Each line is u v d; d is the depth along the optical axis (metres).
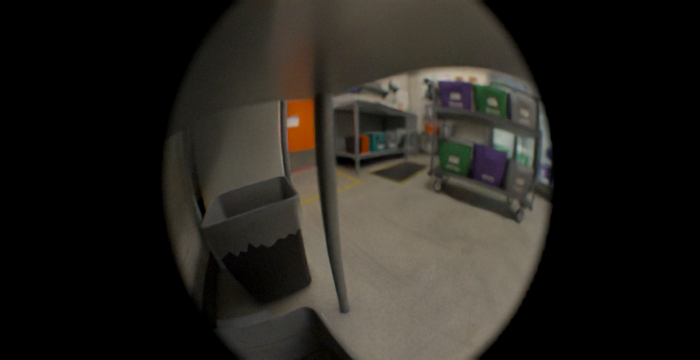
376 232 0.786
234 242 0.217
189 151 0.222
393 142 2.475
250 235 0.250
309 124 1.986
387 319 0.314
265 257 0.295
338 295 0.311
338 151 2.407
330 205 0.222
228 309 0.168
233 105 0.103
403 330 0.260
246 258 0.246
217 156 0.357
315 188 1.413
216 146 0.343
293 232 0.356
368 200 1.166
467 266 0.417
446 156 1.075
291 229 0.349
